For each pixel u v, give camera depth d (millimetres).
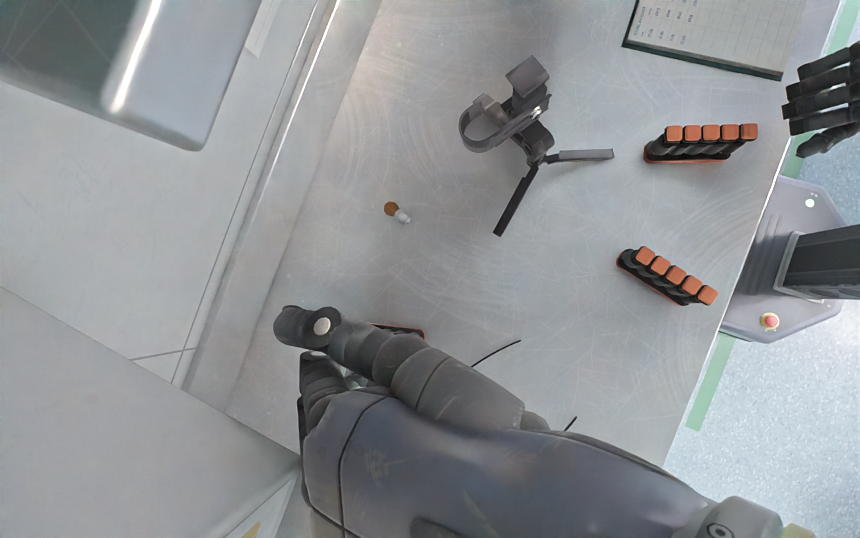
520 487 76
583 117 529
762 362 1237
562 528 69
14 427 110
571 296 517
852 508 1161
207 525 104
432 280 556
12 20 64
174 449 128
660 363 490
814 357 1209
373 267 574
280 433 587
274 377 594
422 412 99
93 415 128
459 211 554
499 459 82
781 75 481
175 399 156
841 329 1199
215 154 428
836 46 1252
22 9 64
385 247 573
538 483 75
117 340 395
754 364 1242
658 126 509
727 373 1256
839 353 1196
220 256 495
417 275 560
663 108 509
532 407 517
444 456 86
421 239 563
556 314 519
